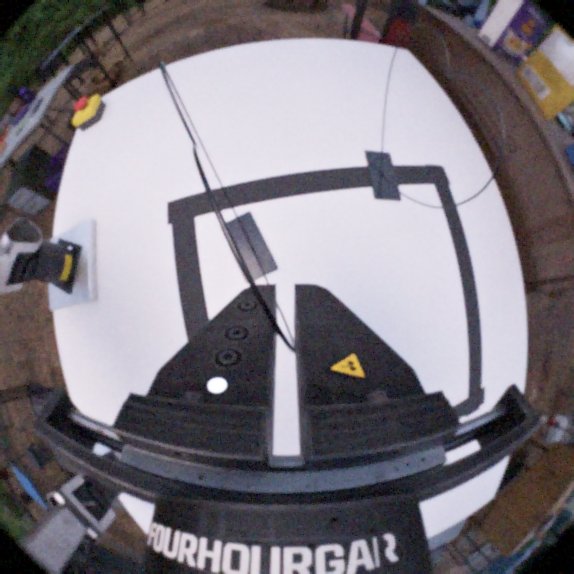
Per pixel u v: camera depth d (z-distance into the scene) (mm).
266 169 335
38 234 206
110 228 327
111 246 324
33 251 193
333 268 321
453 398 300
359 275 320
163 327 312
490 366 304
